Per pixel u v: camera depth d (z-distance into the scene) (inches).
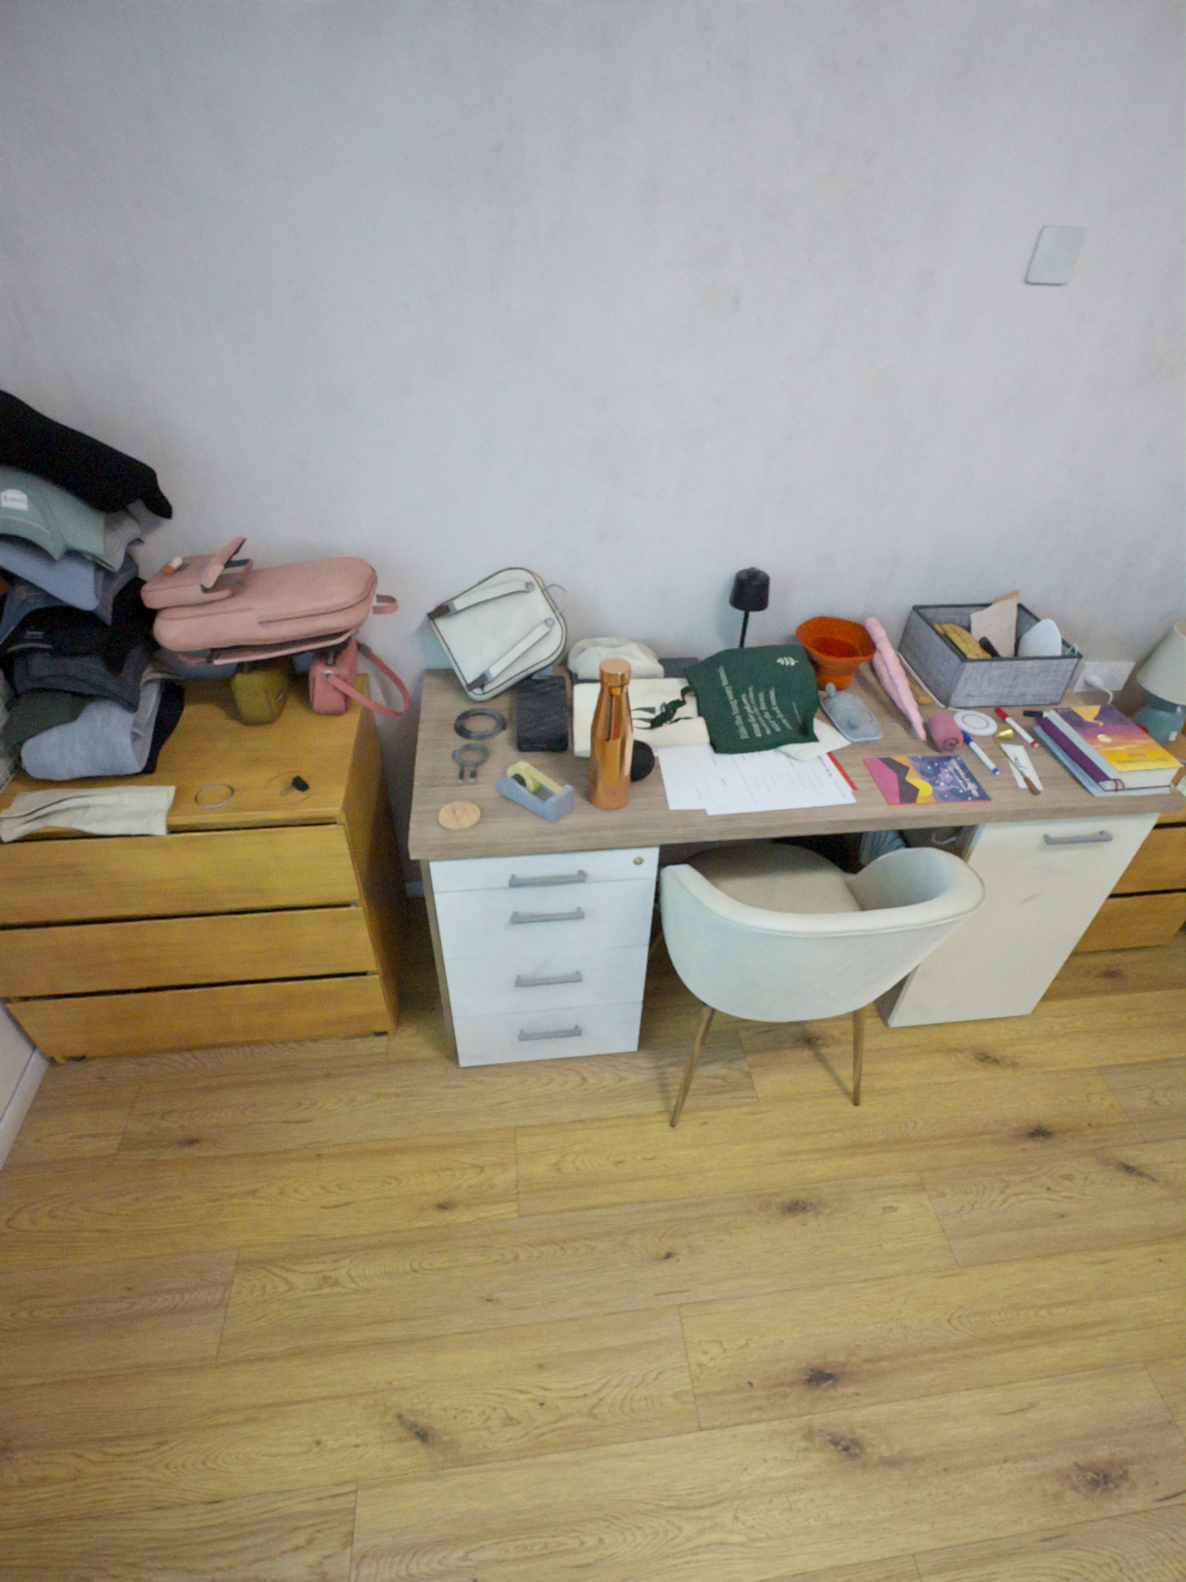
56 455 48.81
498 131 49.69
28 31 44.25
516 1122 71.36
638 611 72.53
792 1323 59.64
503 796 59.11
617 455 63.40
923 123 52.02
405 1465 52.43
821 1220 65.54
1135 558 75.32
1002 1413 55.61
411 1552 49.13
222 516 62.64
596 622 72.72
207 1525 49.75
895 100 51.07
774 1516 51.00
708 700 66.83
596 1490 51.76
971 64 50.33
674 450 63.70
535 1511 50.85
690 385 60.71
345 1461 52.48
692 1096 73.87
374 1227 64.03
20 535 49.15
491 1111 72.09
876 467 66.60
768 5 47.42
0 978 64.47
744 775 61.82
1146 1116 73.59
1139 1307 61.09
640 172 51.91
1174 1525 51.09
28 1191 65.22
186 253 51.68
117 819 55.63
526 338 57.31
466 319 56.09
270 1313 59.04
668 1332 58.94
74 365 54.88
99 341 54.17
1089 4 49.09
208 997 69.16
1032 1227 65.56
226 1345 57.36
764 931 48.72
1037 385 63.85
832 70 49.73
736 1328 59.28
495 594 65.97
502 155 50.48
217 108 47.36
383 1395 55.38
